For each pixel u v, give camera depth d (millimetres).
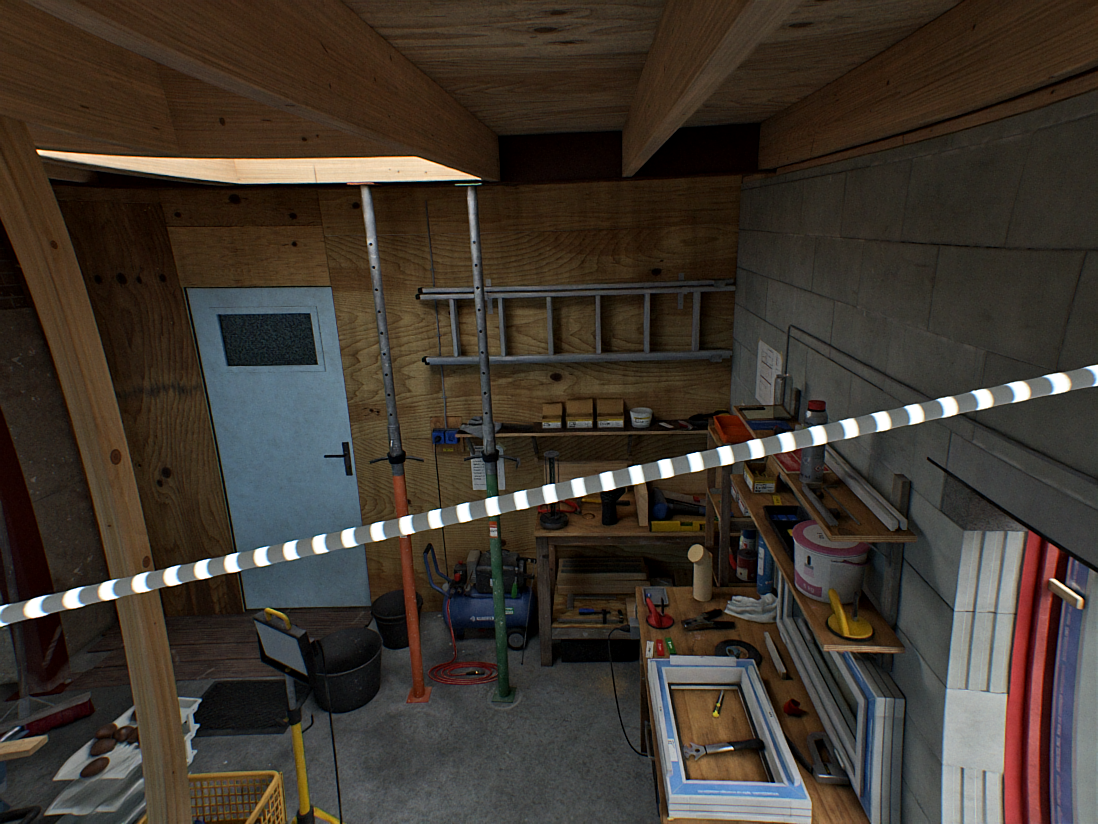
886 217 1860
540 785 3108
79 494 4273
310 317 4000
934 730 1688
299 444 4214
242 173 2919
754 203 3340
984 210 1423
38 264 1347
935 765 1703
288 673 2152
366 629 3866
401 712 3589
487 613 4011
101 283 3956
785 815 1910
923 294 1659
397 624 4021
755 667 2418
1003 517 1491
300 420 4168
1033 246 1280
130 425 4193
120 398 4147
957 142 1529
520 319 3885
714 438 3178
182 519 4358
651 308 3830
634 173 2806
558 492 363
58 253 1369
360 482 4229
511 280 3825
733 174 3038
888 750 1855
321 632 4282
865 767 1922
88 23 659
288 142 1717
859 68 1917
